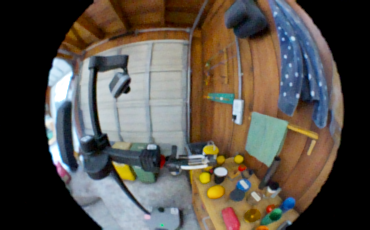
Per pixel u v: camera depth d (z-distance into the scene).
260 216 0.141
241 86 0.664
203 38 1.354
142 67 1.227
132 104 1.290
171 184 1.046
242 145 0.657
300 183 0.117
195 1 0.706
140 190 0.811
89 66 0.171
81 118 0.966
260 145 0.395
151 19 1.081
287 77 0.226
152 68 1.274
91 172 0.106
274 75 0.361
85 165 0.110
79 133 0.997
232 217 0.168
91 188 0.358
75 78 0.682
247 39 0.485
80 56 0.622
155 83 1.357
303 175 0.124
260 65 0.447
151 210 0.475
